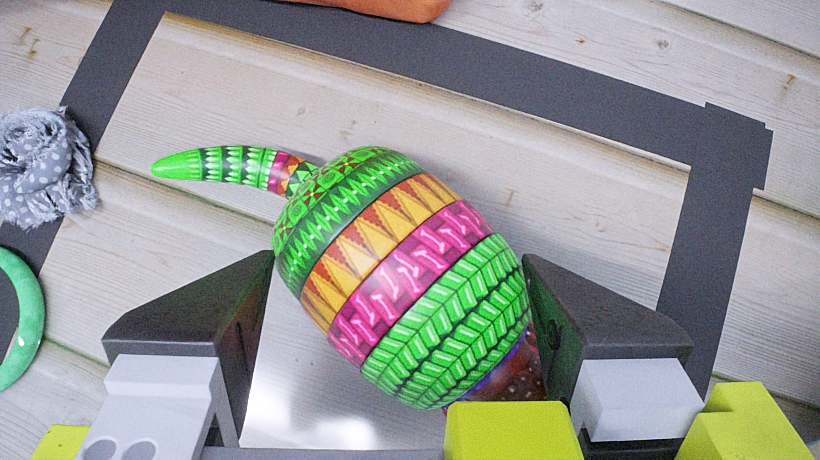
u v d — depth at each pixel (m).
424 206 0.159
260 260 0.160
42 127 0.226
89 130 0.253
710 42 0.254
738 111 0.247
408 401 0.169
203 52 0.260
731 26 0.256
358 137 0.249
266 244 0.240
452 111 0.250
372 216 0.154
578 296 0.139
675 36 0.255
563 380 0.129
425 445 0.221
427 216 0.158
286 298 0.235
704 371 0.223
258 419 0.224
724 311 0.228
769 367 0.222
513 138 0.247
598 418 0.107
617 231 0.236
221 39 0.261
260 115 0.252
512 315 0.159
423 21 0.247
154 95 0.256
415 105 0.251
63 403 0.227
